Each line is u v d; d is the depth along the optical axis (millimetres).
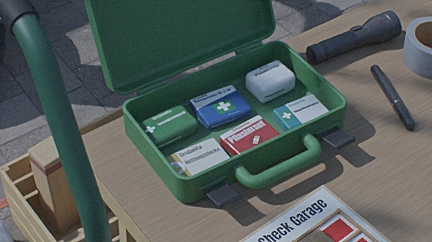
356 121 1122
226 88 1141
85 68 2379
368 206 1009
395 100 1133
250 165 1028
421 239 969
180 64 1131
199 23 1134
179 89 1117
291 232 969
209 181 999
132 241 1241
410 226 984
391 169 1055
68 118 680
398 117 1128
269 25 1179
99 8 1050
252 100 1144
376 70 1182
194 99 1124
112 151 1078
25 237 1916
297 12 2586
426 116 1130
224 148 1075
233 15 1159
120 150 1079
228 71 1152
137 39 1092
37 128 2193
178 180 981
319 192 1015
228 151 1067
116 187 1031
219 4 1142
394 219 993
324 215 988
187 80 1115
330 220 982
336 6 2613
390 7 1323
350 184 1036
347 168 1057
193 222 991
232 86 1144
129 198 1018
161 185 1035
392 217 995
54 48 2449
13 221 1952
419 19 1219
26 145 2145
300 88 1162
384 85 1159
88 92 2301
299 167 1015
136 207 1007
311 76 1132
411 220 991
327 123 1070
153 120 1082
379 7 1322
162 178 1028
